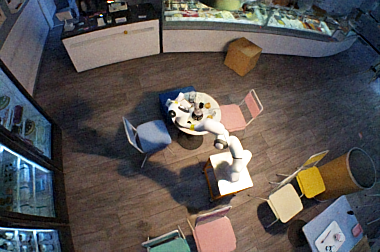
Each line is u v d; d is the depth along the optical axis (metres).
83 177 2.326
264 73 3.807
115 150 2.598
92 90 3.144
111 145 2.632
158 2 4.560
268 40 3.786
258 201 2.382
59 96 3.008
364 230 2.127
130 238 1.993
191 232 2.110
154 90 3.260
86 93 3.097
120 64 3.553
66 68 3.397
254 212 2.297
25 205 1.392
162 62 3.673
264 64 3.979
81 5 3.675
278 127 3.084
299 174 2.157
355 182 1.694
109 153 2.563
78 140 2.609
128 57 3.504
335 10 7.419
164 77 3.451
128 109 2.998
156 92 3.240
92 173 2.374
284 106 3.360
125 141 2.691
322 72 4.156
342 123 3.304
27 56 2.847
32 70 3.003
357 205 2.369
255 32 3.593
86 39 2.799
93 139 2.649
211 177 2.525
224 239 1.707
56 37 3.976
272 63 4.040
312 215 2.289
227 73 3.673
